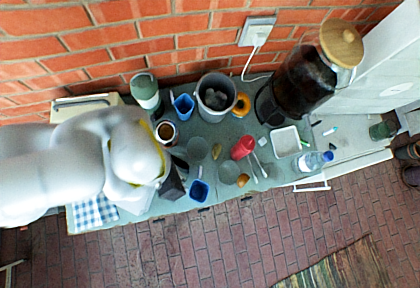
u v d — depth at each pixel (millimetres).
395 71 556
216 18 539
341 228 1664
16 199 230
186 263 1461
